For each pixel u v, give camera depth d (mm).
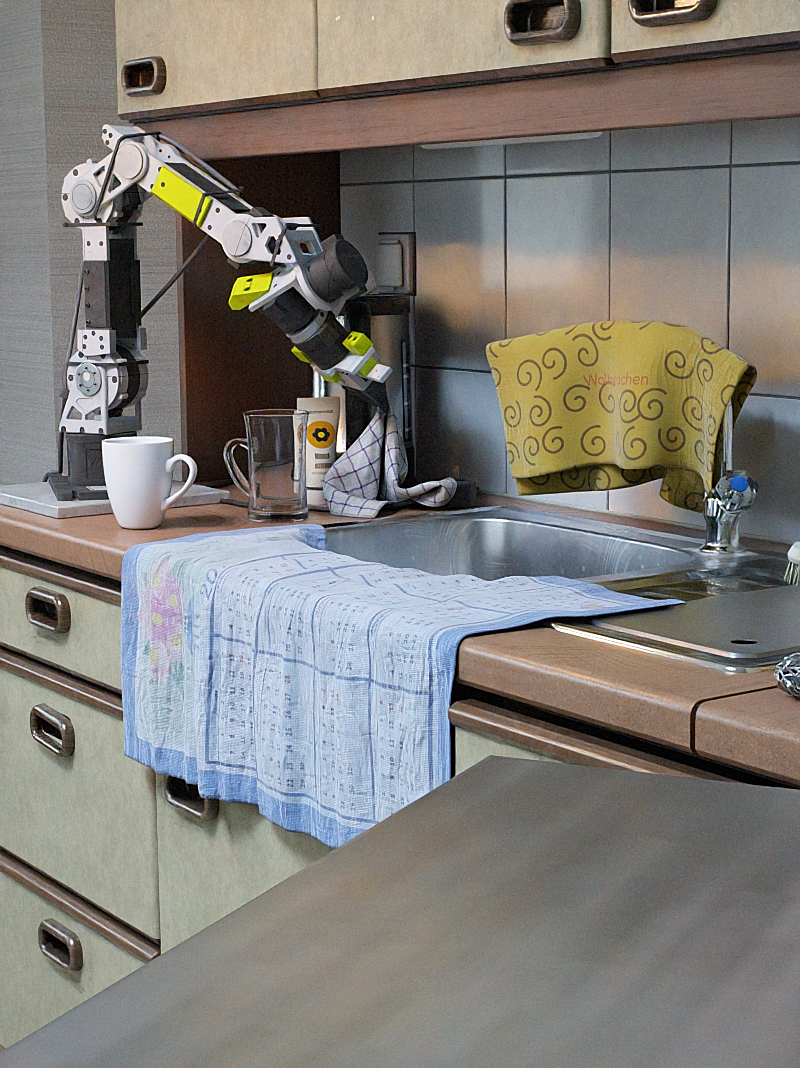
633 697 1486
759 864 874
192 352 2718
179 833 2164
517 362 2197
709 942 778
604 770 1030
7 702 2527
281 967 756
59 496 2449
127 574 2155
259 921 807
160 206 3775
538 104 1939
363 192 2772
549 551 2307
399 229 2709
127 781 2259
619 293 2347
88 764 2342
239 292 2367
